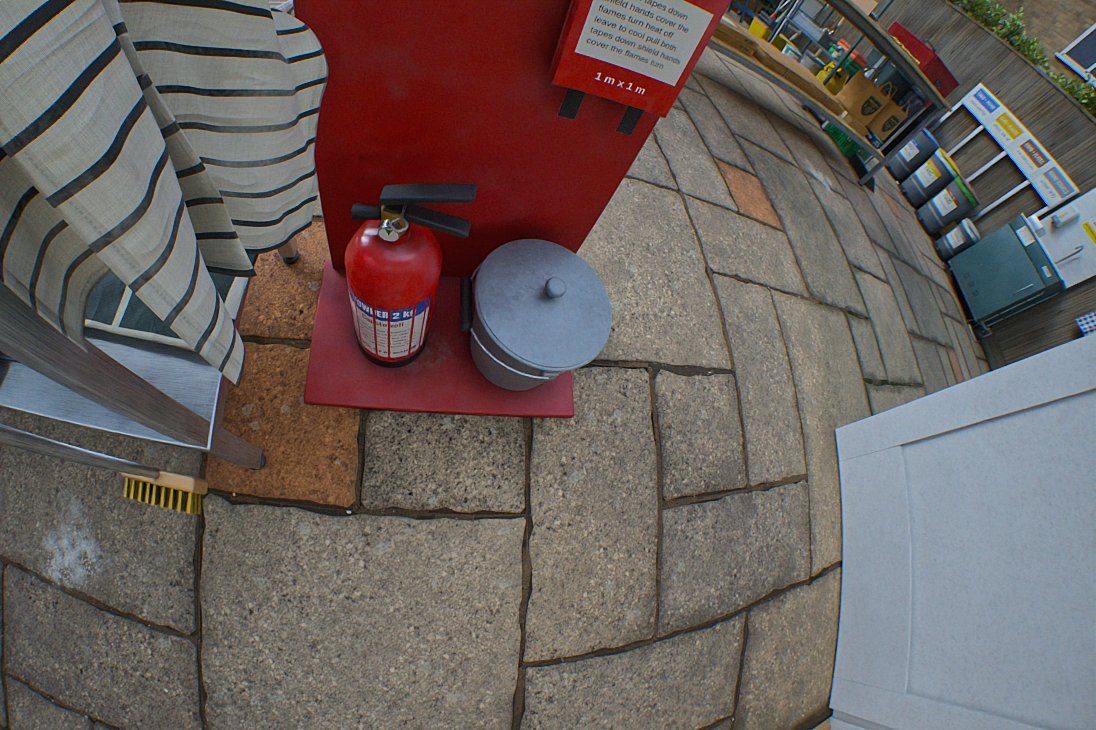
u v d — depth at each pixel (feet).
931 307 4.110
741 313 2.999
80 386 0.702
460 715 1.758
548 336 1.878
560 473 2.369
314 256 2.757
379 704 1.754
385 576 2.069
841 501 2.401
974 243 4.172
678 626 2.010
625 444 2.465
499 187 1.908
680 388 2.655
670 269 3.054
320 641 1.880
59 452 0.833
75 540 1.836
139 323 1.540
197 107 0.674
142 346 1.567
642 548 2.216
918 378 3.214
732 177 3.819
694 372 2.732
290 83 0.849
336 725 1.666
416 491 2.263
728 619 2.026
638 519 2.287
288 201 1.127
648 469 2.413
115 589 1.778
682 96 4.465
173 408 1.177
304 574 2.024
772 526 2.295
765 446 2.546
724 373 2.762
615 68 1.058
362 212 1.498
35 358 0.542
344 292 2.602
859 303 3.467
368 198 2.016
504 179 1.852
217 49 0.600
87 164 0.326
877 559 1.755
